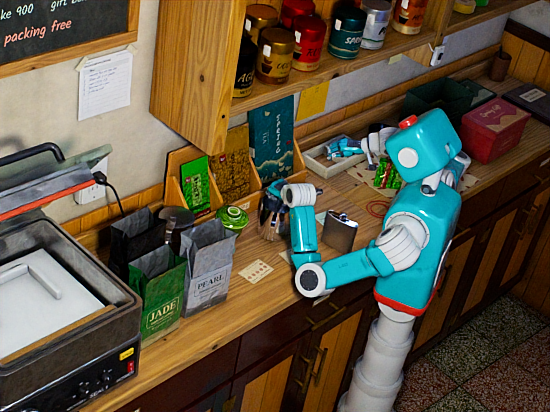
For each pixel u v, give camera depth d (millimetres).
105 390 1906
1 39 1791
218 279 2162
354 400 2464
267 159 2572
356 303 2629
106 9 1950
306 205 2156
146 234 2068
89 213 2266
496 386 3432
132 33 2030
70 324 1857
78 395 1827
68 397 1818
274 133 2558
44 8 1828
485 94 3317
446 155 2012
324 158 2836
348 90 2889
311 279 2103
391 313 2242
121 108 2163
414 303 2174
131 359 1917
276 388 2545
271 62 2163
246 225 2397
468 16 2750
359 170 2813
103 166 2170
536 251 3739
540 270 3755
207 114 2079
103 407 1914
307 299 2372
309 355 2574
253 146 2516
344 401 2552
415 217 2063
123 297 1865
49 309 1879
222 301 2230
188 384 2136
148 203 2412
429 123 2009
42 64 1887
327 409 2932
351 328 2722
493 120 2954
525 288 3841
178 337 2112
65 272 1977
